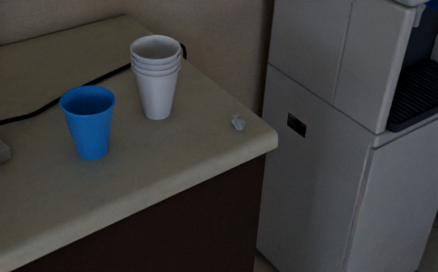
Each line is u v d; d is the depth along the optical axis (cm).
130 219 79.8
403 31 104.1
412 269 164.0
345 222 133.2
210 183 86.3
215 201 89.2
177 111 90.1
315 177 136.7
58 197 74.6
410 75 130.3
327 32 118.5
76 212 72.7
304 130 134.2
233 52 138.3
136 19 117.4
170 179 78.2
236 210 93.8
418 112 119.4
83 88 79.7
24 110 88.8
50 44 104.5
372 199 128.8
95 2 110.2
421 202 145.1
